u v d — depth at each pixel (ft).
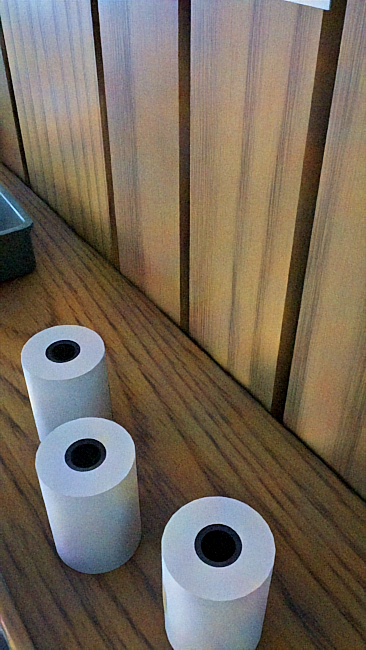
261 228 0.939
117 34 1.083
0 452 1.036
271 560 0.683
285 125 0.812
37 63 1.434
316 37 0.714
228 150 0.937
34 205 1.713
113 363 1.207
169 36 0.955
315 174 0.818
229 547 0.726
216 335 1.188
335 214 0.796
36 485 0.984
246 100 0.859
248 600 0.664
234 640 0.717
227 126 0.917
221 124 0.928
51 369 0.924
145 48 1.024
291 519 0.934
